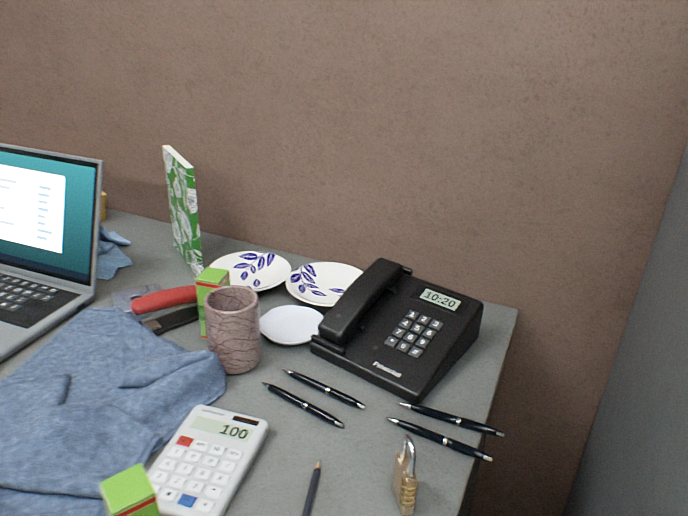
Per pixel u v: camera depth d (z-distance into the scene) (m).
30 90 1.240
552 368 0.980
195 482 0.586
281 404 0.720
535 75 0.794
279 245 1.124
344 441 0.667
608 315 0.897
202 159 1.115
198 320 0.886
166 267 1.039
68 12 1.102
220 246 1.126
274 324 0.871
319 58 0.921
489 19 0.789
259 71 0.978
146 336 0.810
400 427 0.691
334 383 0.761
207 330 0.750
